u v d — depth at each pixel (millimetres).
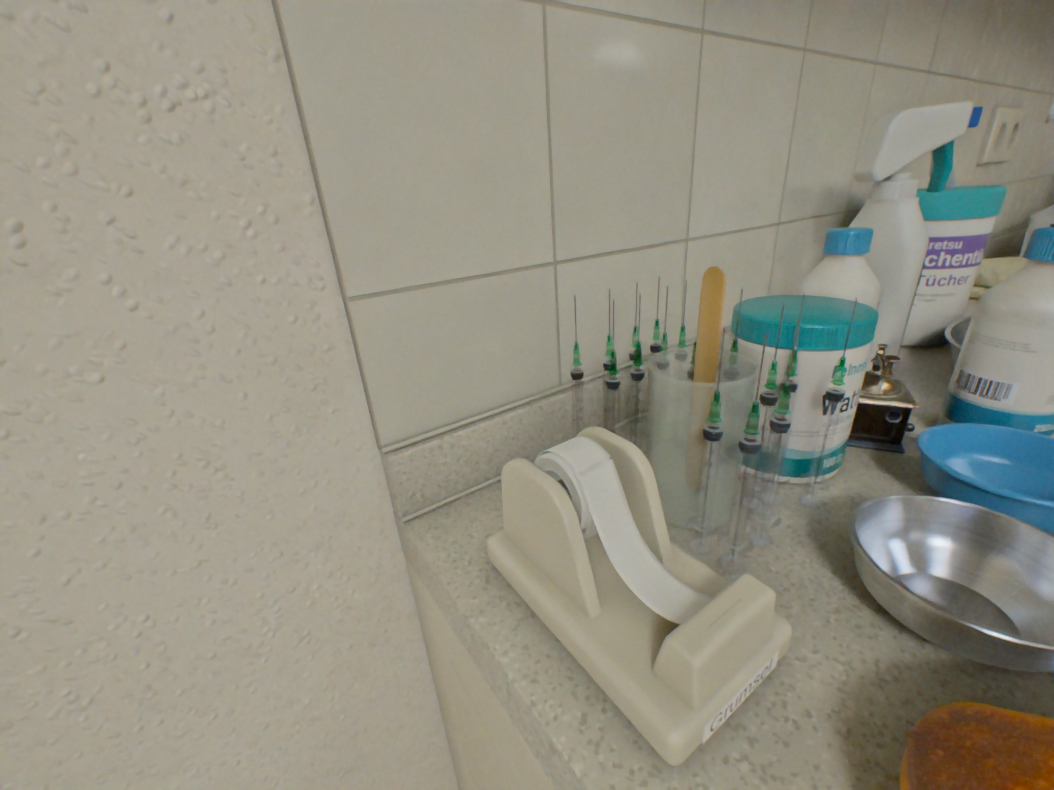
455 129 262
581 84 300
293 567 294
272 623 298
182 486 245
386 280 265
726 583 216
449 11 242
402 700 386
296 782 348
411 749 411
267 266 237
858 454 345
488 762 298
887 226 415
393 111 241
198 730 291
